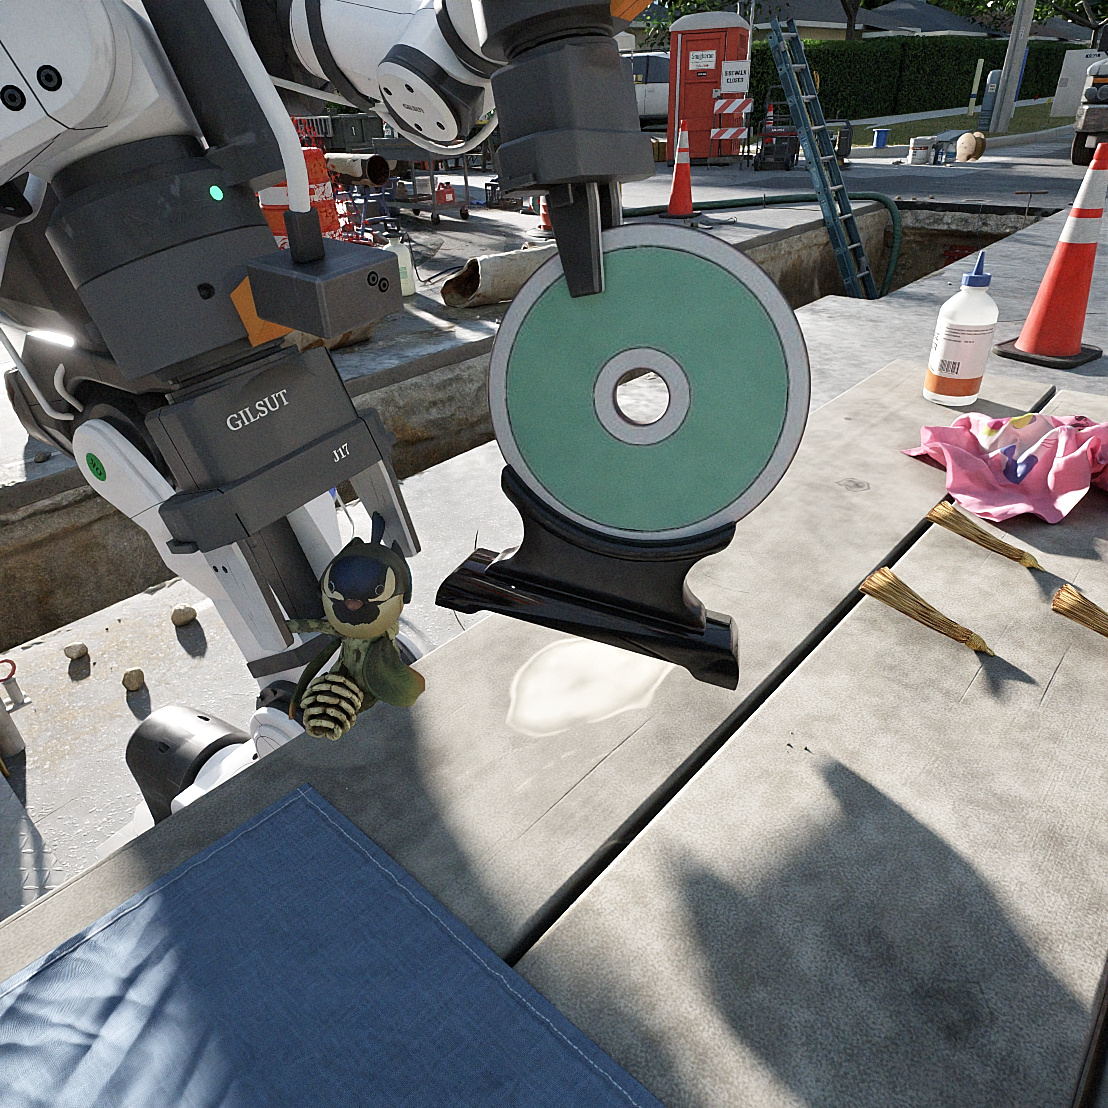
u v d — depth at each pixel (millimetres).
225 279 322
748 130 12757
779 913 410
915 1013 364
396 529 434
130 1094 346
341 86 722
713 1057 351
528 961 393
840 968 383
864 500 811
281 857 452
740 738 522
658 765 503
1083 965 380
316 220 285
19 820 1457
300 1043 362
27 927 420
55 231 312
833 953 390
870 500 810
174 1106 341
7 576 2951
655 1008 370
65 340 747
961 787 478
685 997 374
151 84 298
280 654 803
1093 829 448
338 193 7878
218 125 321
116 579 3227
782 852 443
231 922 417
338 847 456
